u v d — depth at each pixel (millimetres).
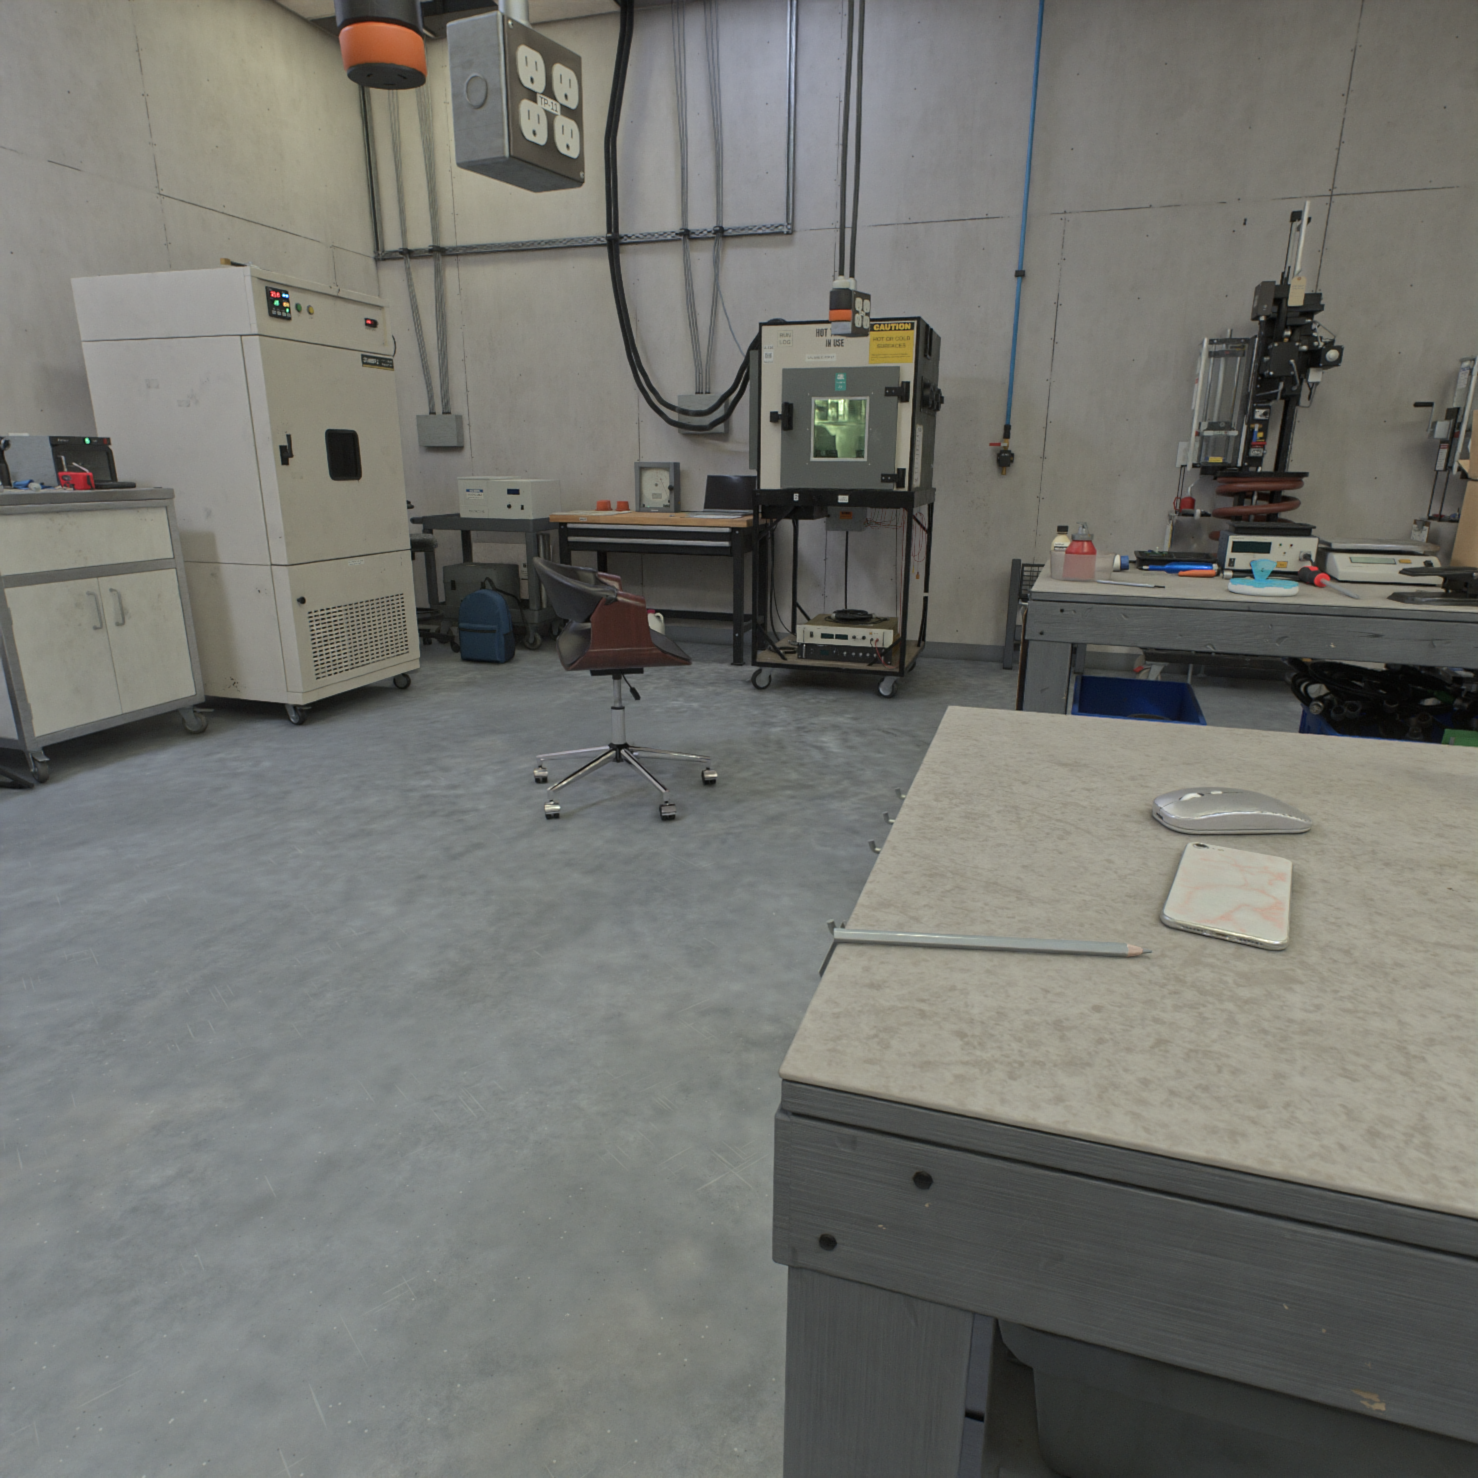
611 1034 1972
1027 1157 402
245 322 3724
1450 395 4666
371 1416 1182
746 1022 2017
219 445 3917
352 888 2635
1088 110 4806
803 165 5275
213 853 2862
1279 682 5195
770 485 4627
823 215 5312
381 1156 1623
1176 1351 408
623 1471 1120
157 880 2677
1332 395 4813
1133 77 4713
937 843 683
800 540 5843
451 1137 1670
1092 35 4718
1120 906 588
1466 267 4516
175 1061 1875
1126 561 2379
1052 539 5400
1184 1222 390
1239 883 603
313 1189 1549
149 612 3806
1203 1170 380
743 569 5413
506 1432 1164
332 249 5828
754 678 4918
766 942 2353
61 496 3417
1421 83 4388
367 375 4324
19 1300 1342
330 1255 1421
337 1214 1498
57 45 4184
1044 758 881
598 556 6158
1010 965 518
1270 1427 563
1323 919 573
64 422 4366
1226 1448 607
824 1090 425
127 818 3135
